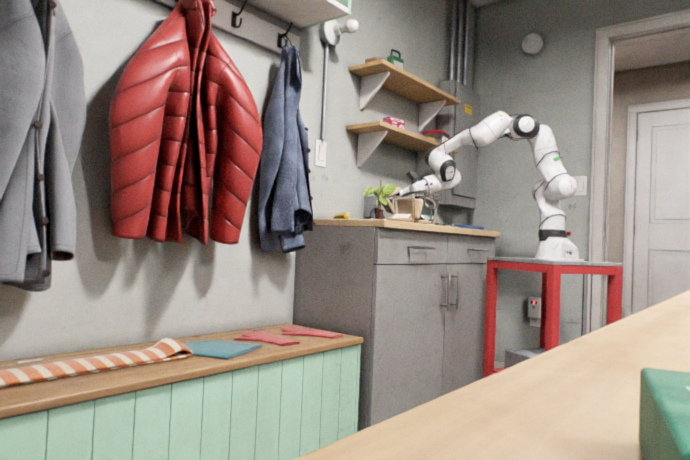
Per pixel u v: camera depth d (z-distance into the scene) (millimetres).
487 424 142
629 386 189
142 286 1651
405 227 2023
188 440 1340
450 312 2385
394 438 129
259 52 2015
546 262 2182
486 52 3448
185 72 1538
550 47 3183
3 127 1182
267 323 2074
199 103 1618
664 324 365
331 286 2057
